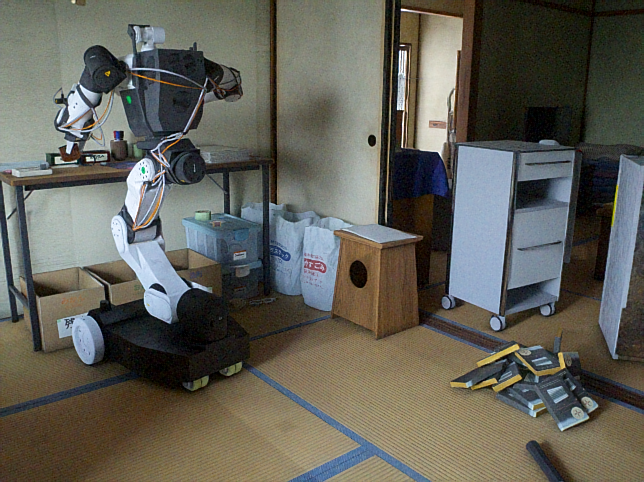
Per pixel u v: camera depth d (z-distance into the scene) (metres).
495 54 5.029
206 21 3.312
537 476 1.774
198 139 3.429
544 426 2.047
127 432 1.979
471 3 4.733
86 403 2.155
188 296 2.288
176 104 2.262
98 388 2.266
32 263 2.973
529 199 2.973
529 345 2.713
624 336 2.502
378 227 2.968
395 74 2.921
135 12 3.050
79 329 2.483
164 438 1.951
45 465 1.787
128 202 2.456
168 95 2.122
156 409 2.128
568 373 2.161
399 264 2.789
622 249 2.547
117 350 2.377
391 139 3.007
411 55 9.240
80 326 2.470
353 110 3.148
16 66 2.745
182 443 1.925
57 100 2.478
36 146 2.876
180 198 3.432
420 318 3.026
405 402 2.206
